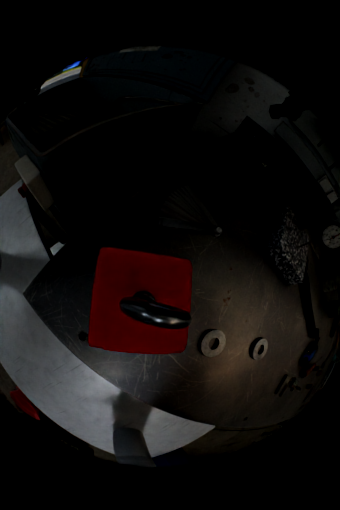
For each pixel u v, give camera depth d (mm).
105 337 115
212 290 211
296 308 251
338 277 243
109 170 346
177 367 172
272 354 208
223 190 269
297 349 228
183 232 223
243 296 221
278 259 241
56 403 210
